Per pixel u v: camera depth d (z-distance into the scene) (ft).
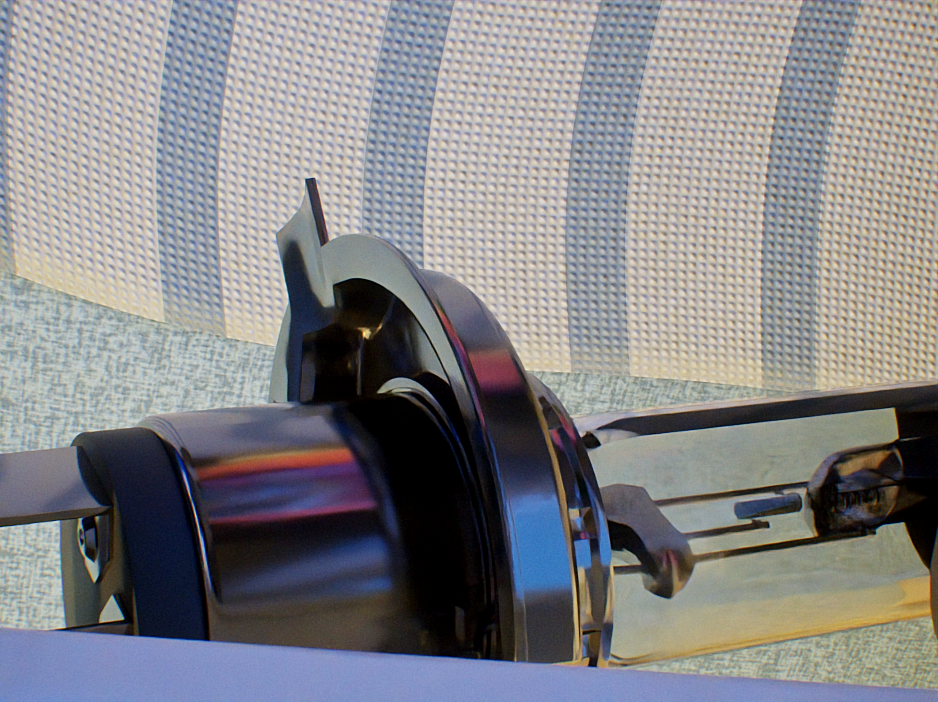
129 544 0.316
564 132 0.829
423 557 0.334
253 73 0.790
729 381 0.910
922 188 0.874
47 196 0.801
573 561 0.319
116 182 0.803
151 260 0.825
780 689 0.214
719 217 0.863
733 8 0.813
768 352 0.905
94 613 0.346
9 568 0.900
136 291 0.831
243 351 0.861
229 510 0.323
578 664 0.321
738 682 0.215
